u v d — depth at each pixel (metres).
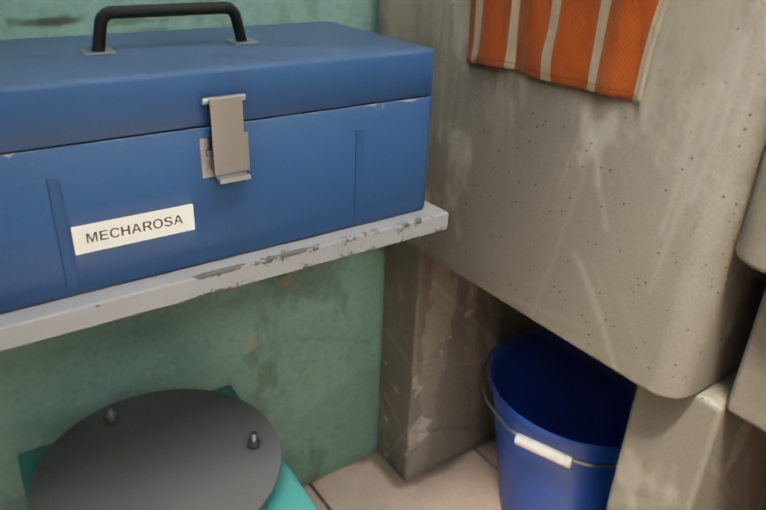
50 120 0.447
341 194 0.609
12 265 0.469
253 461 0.766
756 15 0.490
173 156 0.505
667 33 0.548
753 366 0.595
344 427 1.165
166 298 0.529
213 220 0.545
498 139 0.735
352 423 1.173
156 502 0.709
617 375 1.137
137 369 0.885
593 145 0.633
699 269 0.578
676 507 0.701
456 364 1.126
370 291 1.075
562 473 0.950
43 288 0.487
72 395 0.846
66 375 0.831
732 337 0.642
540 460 0.961
